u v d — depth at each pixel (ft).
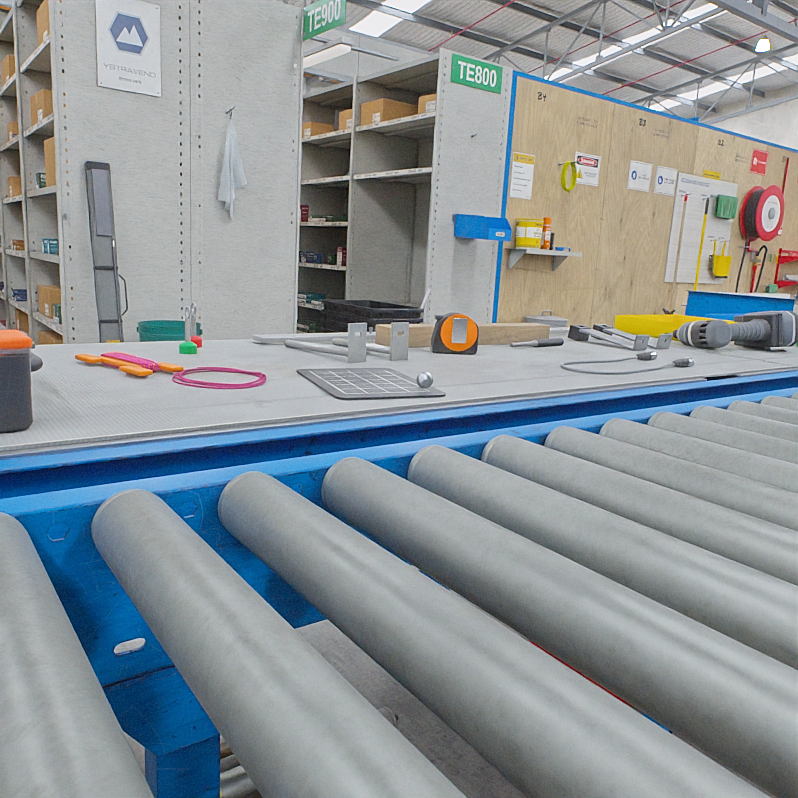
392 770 0.725
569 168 17.415
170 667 1.670
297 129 12.991
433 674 0.996
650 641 1.048
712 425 2.451
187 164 11.947
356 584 1.184
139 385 2.477
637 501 1.695
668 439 2.257
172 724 1.699
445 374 3.073
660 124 19.155
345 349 3.297
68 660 0.900
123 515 1.384
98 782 0.690
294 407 2.273
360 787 0.712
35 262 13.850
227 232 12.595
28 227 13.659
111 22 10.833
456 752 4.309
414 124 16.522
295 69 12.740
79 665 0.905
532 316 16.962
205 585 1.099
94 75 10.855
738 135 21.447
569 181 17.507
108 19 10.801
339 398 2.425
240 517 1.529
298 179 13.174
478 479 1.758
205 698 0.948
